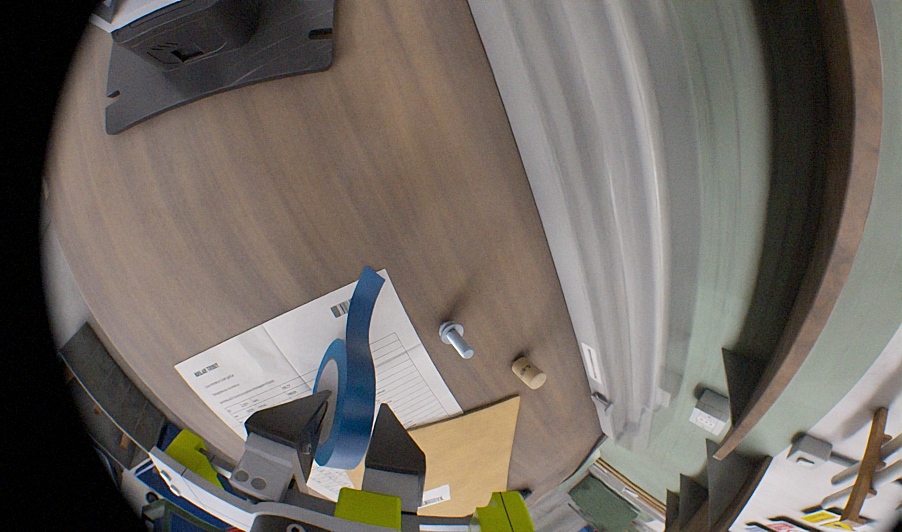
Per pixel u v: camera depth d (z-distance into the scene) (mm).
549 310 298
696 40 218
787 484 305
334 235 162
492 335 259
